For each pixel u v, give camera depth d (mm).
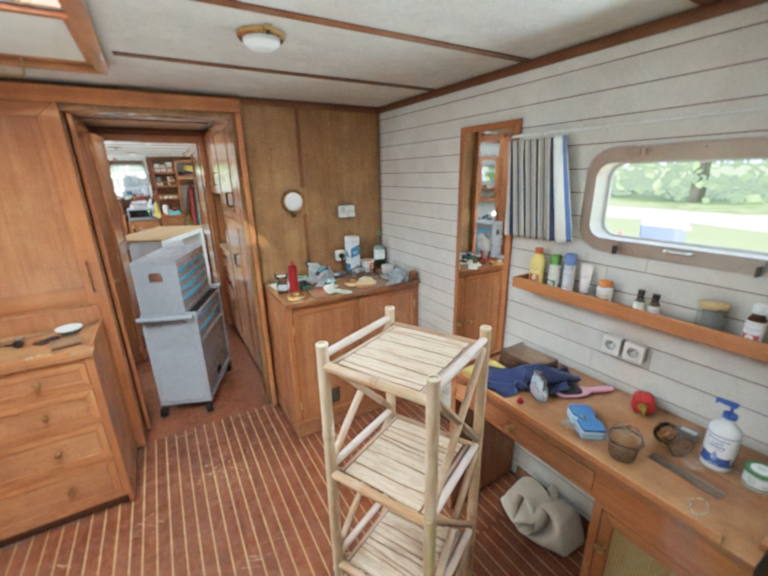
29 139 1699
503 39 1294
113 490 1831
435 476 844
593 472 1107
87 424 1701
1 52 1287
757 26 971
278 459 2173
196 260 2727
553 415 1305
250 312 3019
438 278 2323
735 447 1014
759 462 1010
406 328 1168
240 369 3198
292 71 1635
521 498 1784
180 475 2071
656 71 1175
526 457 1944
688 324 1124
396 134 2441
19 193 1727
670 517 930
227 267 3707
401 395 829
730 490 987
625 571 1081
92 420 1707
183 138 3517
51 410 1620
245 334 3482
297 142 2340
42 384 1581
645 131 1229
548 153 1402
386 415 1278
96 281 1958
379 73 1698
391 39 1271
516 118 1641
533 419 1259
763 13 958
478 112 1819
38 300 1857
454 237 2128
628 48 1229
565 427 1243
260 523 1774
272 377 2614
